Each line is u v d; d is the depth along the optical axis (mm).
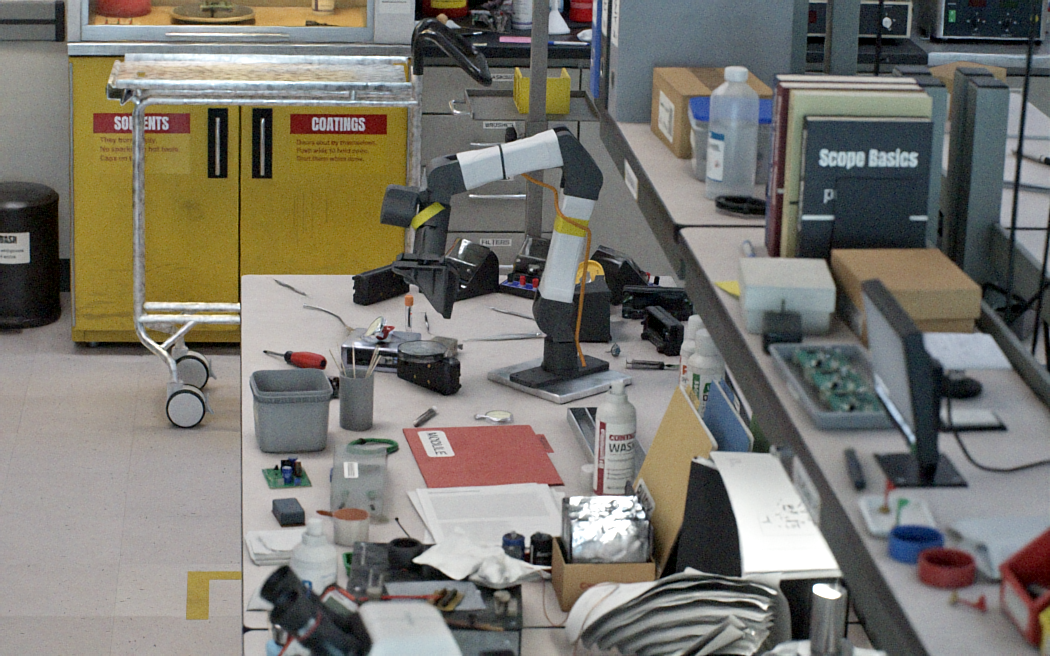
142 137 7125
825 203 3466
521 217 7732
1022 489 2783
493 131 7651
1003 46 7854
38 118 8150
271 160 7585
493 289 5529
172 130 7532
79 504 6572
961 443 2796
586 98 5824
